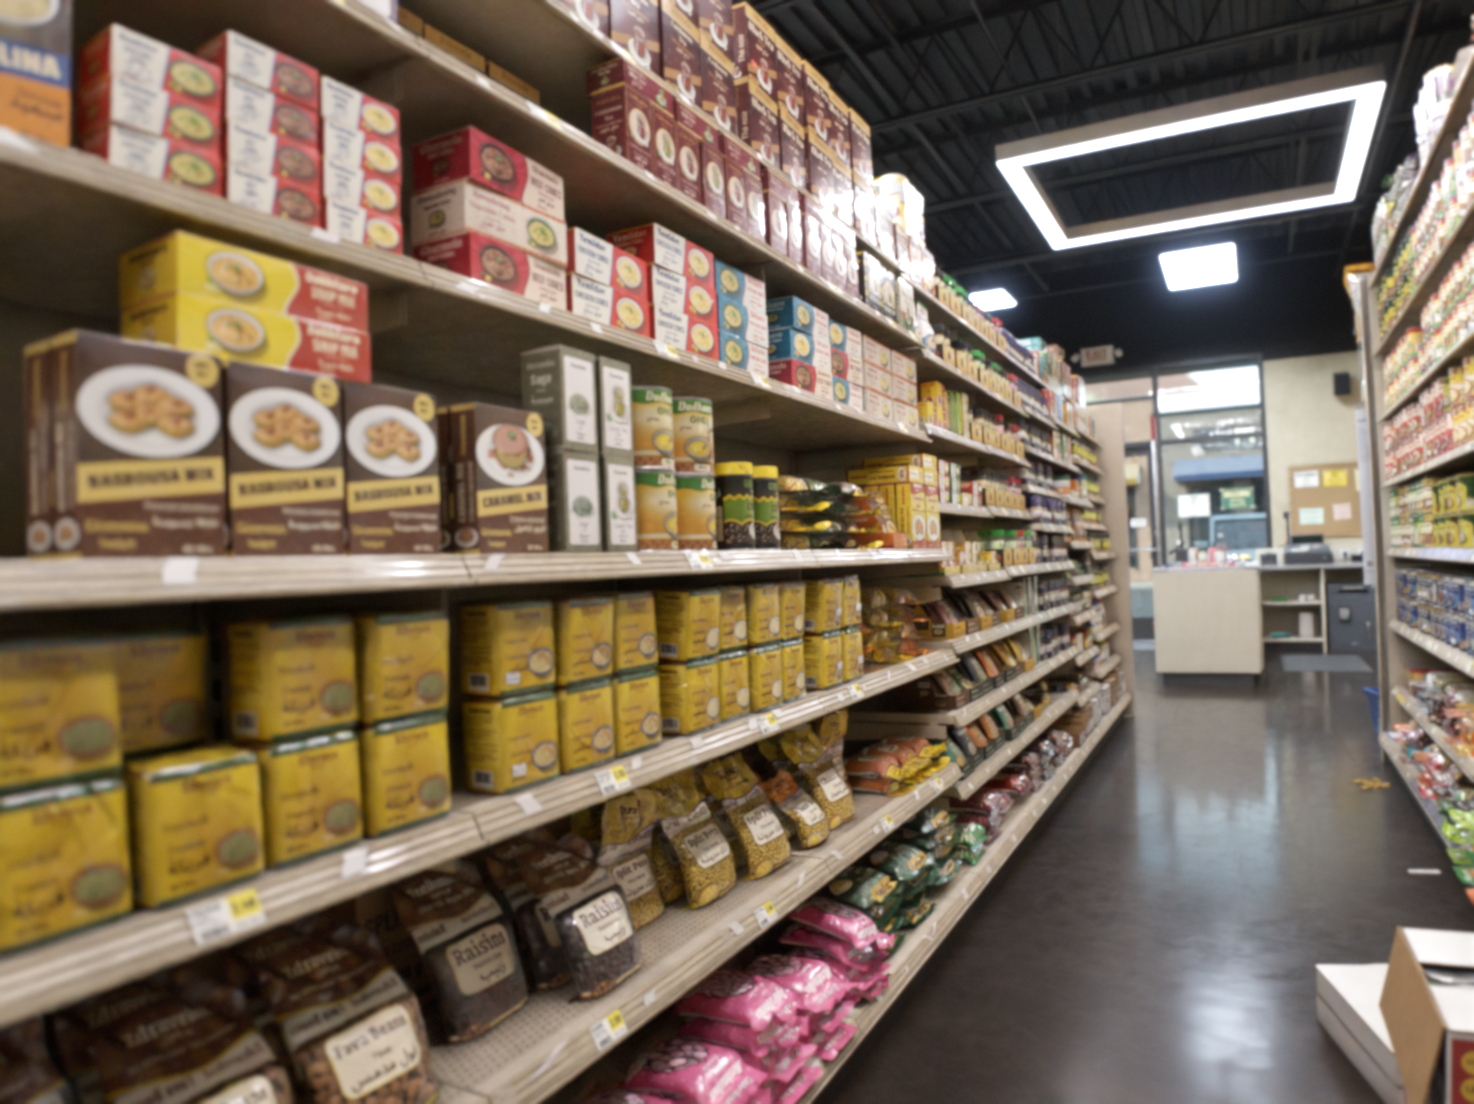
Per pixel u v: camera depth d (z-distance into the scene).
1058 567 4.039
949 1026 2.043
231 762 0.789
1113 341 10.518
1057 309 10.801
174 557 0.751
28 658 0.658
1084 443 5.346
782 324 1.956
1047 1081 1.799
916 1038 1.999
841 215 2.362
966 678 2.944
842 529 2.185
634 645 1.322
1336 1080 1.722
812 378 2.019
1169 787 4.010
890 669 2.208
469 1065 1.084
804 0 4.456
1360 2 5.440
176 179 0.816
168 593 0.719
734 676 1.577
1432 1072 1.172
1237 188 8.417
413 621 0.964
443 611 1.002
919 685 2.759
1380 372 4.184
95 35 0.967
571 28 1.398
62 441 0.698
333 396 0.900
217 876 0.769
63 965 0.648
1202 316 10.082
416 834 0.948
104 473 0.705
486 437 1.084
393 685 0.944
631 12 1.559
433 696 0.991
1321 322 9.544
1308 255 8.676
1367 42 5.865
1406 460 3.601
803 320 1.986
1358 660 7.809
